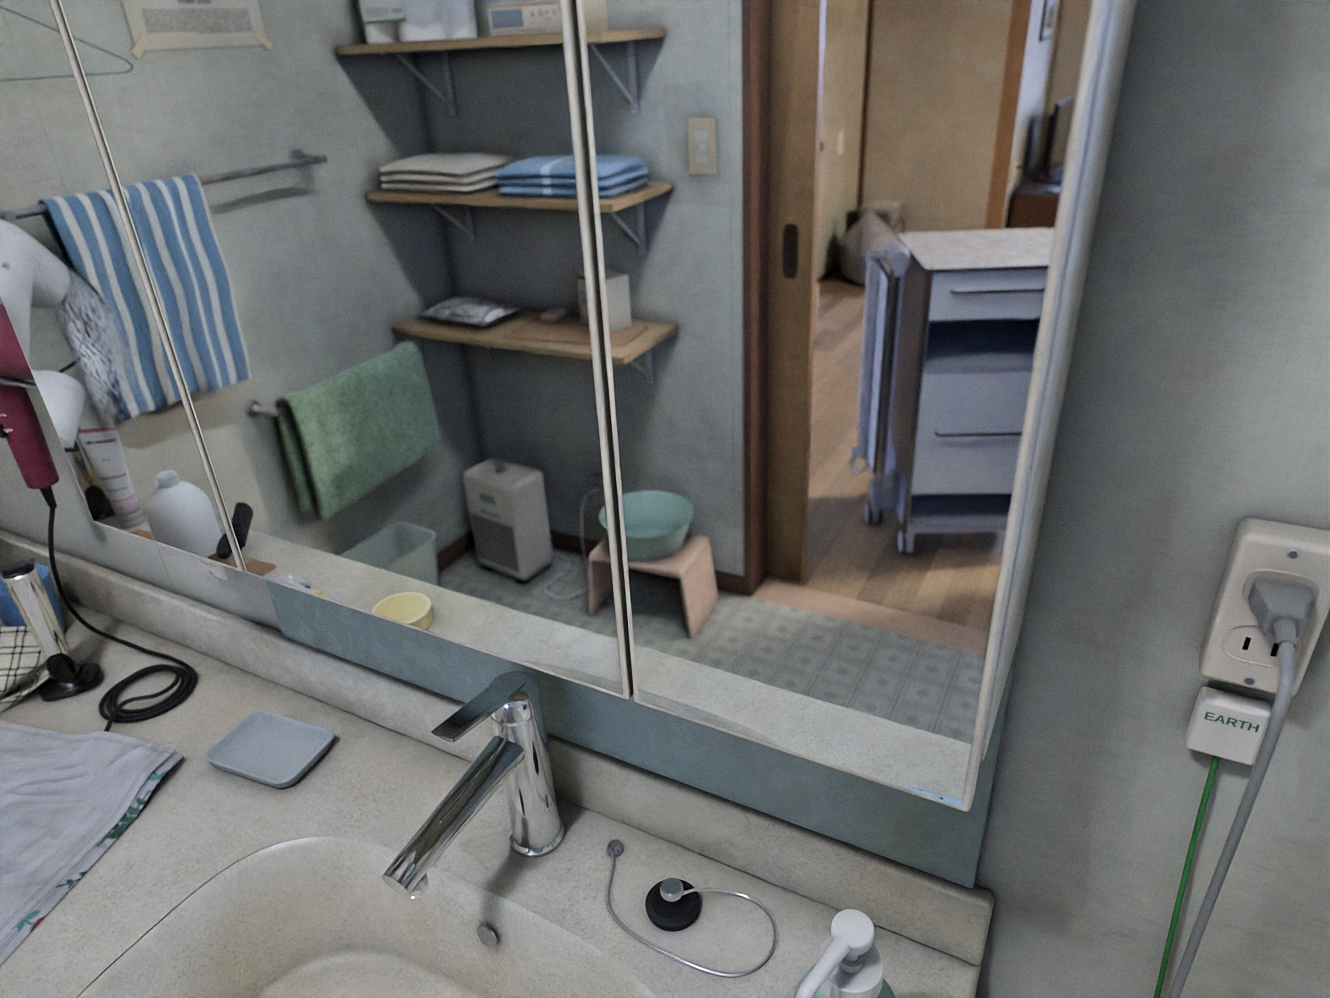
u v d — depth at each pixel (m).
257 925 0.812
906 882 0.674
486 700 0.697
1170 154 0.406
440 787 0.872
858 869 0.693
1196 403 0.447
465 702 0.864
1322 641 0.469
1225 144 0.395
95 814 0.856
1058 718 0.567
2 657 1.011
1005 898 0.657
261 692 1.015
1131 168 0.416
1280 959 0.568
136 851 0.820
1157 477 0.472
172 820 0.851
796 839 0.713
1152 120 0.403
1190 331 0.434
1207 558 0.478
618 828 0.816
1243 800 0.421
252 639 1.003
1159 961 0.615
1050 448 0.449
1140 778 0.558
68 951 0.731
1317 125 0.377
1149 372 0.451
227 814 0.854
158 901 0.770
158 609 1.085
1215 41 0.380
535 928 0.740
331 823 0.838
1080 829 0.597
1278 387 0.427
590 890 0.759
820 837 0.705
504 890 0.763
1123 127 0.410
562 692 0.783
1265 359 0.424
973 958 0.676
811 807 0.696
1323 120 0.375
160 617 1.092
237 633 1.014
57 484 1.105
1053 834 0.610
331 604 0.901
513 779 0.752
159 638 1.119
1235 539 0.460
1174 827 0.562
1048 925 0.649
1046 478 0.471
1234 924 0.573
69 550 1.175
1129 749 0.553
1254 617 0.458
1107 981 0.646
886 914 0.701
